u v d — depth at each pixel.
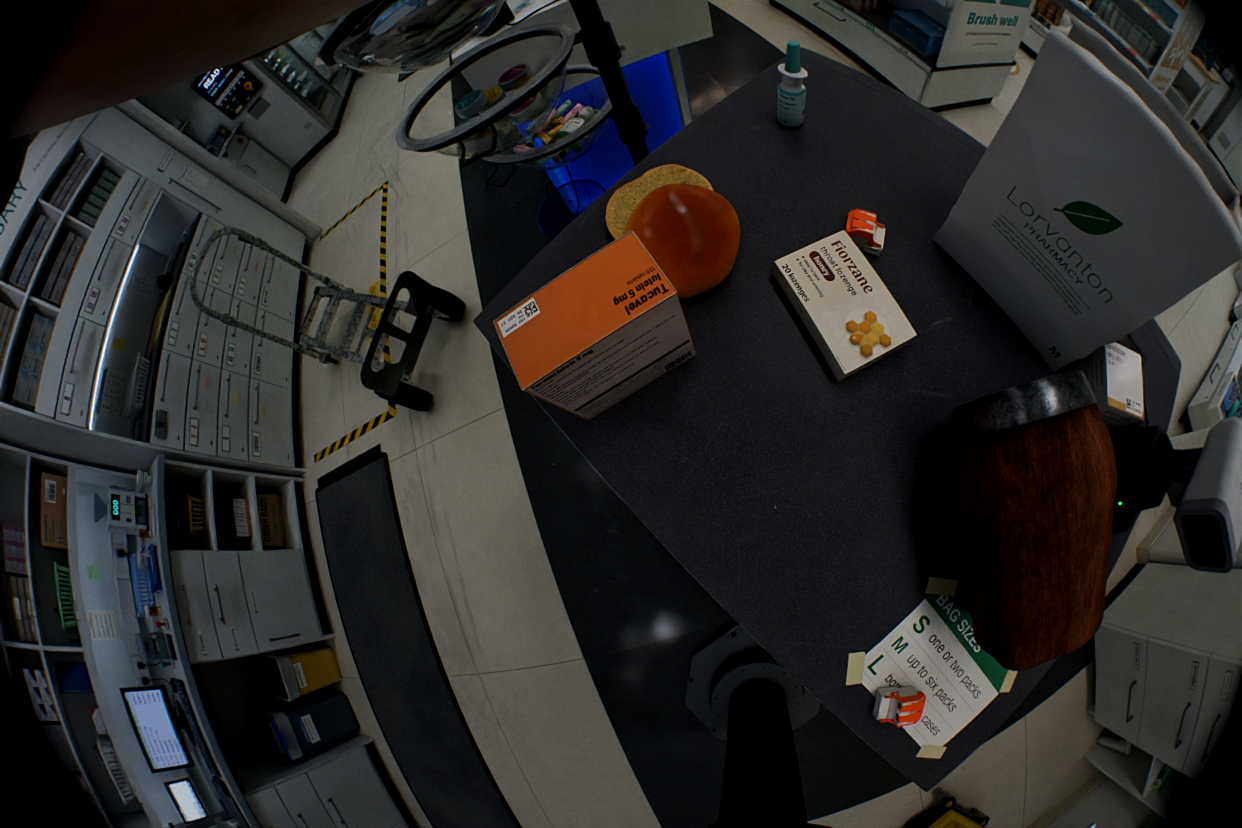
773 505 0.294
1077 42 0.083
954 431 0.224
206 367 1.286
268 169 2.508
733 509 0.301
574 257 0.393
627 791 1.043
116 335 0.939
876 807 0.784
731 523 0.299
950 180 0.309
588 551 1.313
